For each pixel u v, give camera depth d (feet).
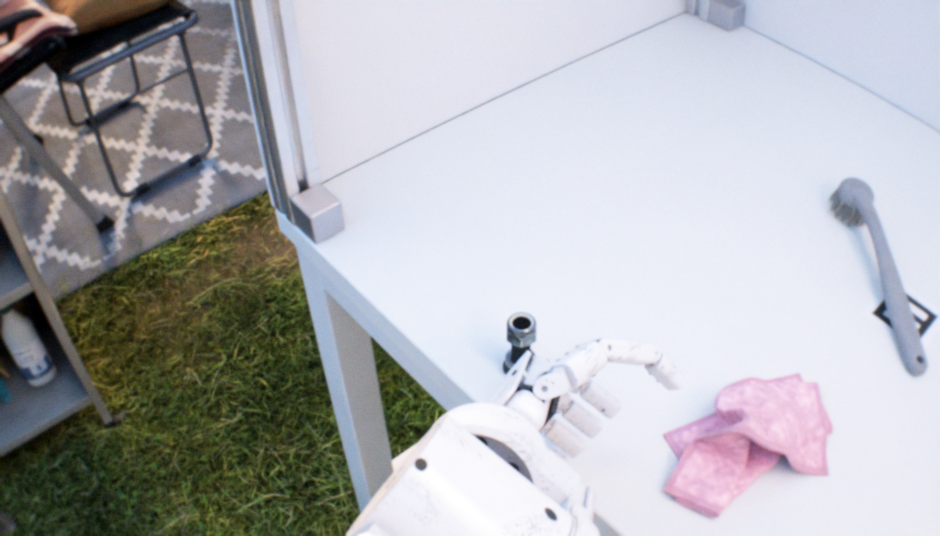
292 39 2.287
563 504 1.344
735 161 2.914
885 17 3.054
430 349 2.299
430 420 5.149
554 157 2.933
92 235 6.454
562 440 1.914
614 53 3.478
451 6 2.804
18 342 4.565
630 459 2.025
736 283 2.466
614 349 1.616
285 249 6.306
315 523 4.568
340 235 2.648
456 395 2.254
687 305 2.404
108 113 7.836
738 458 1.939
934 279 2.459
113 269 6.177
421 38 2.794
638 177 2.846
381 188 2.819
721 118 3.117
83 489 4.688
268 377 5.336
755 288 2.449
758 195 2.773
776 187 2.805
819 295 2.421
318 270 2.792
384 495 1.158
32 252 6.319
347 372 3.189
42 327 5.235
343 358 3.127
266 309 5.854
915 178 2.853
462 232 2.649
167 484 4.752
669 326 2.346
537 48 3.225
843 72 3.372
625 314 2.383
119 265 6.188
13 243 3.927
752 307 2.392
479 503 1.141
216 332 5.695
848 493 1.911
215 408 5.211
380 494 1.246
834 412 2.100
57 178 5.906
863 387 2.156
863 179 2.843
